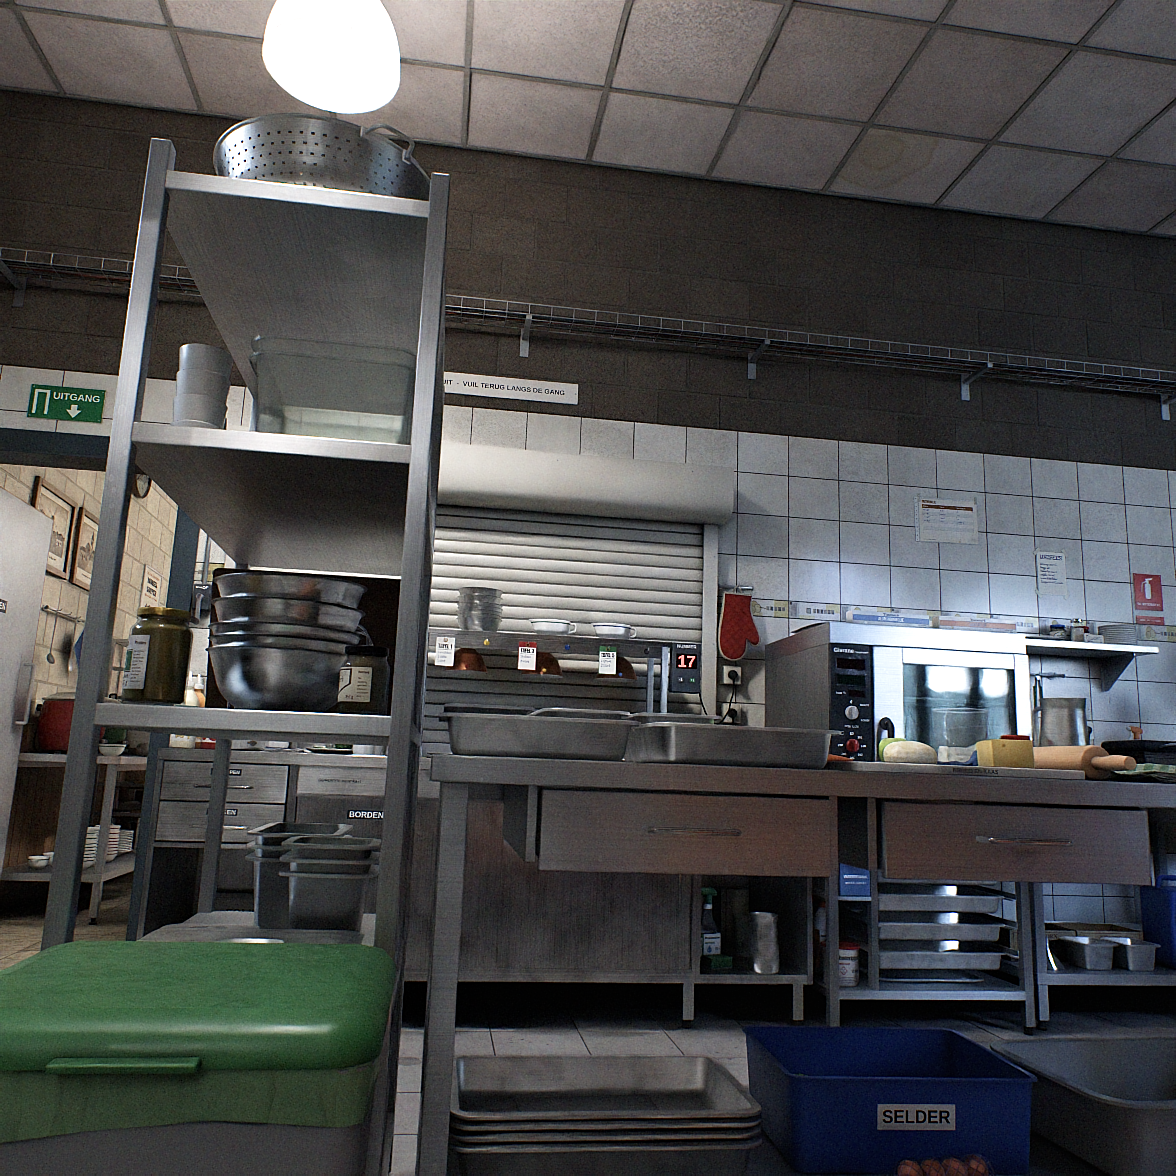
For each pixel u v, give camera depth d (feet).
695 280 15.228
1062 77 13.037
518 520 13.945
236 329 6.252
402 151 5.217
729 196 15.592
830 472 14.949
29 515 15.992
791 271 15.512
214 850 6.844
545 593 13.797
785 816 4.916
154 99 14.192
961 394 15.570
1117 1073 6.625
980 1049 6.150
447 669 12.538
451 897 4.652
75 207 13.966
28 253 13.734
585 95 13.756
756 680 14.170
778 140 14.565
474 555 13.745
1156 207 15.870
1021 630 14.947
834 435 15.104
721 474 13.895
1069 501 15.480
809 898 11.366
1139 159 14.675
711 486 13.839
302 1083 2.735
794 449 14.928
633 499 13.628
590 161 15.216
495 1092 5.960
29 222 13.819
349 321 6.074
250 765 10.682
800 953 11.454
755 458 14.802
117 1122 2.664
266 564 7.222
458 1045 10.036
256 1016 2.812
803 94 13.560
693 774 4.835
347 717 4.385
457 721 4.910
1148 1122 5.409
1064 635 14.662
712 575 14.134
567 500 13.552
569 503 13.582
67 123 14.171
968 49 12.607
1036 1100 6.055
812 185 15.644
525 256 14.873
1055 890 14.272
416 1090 8.614
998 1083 5.507
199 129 14.450
